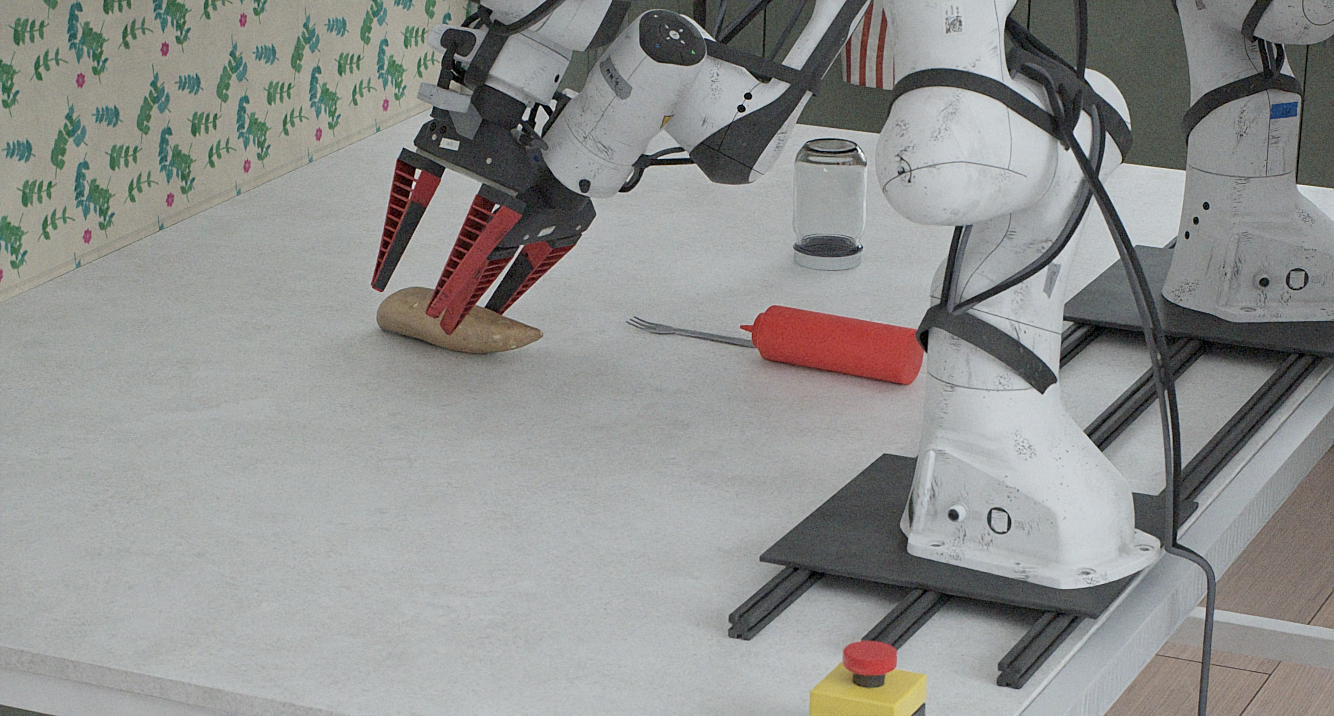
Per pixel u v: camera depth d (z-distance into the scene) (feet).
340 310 12.089
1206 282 11.908
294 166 13.832
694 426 11.001
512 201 10.927
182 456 10.659
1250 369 11.640
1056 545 9.561
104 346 11.666
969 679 9.140
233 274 12.472
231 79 13.281
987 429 9.627
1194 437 10.982
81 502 10.268
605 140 10.998
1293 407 11.280
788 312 11.538
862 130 19.072
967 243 9.701
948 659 9.264
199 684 9.036
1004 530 9.645
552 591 9.671
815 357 11.474
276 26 13.524
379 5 14.254
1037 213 9.567
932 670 9.192
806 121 19.187
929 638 9.398
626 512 10.266
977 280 9.552
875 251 12.885
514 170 10.930
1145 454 10.824
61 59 12.207
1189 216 11.947
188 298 12.191
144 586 9.655
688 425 11.009
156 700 9.150
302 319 11.984
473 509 10.268
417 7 14.558
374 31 14.252
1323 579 16.950
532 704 8.940
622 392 11.304
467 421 11.009
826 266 12.634
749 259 12.759
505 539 10.042
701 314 12.115
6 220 12.060
